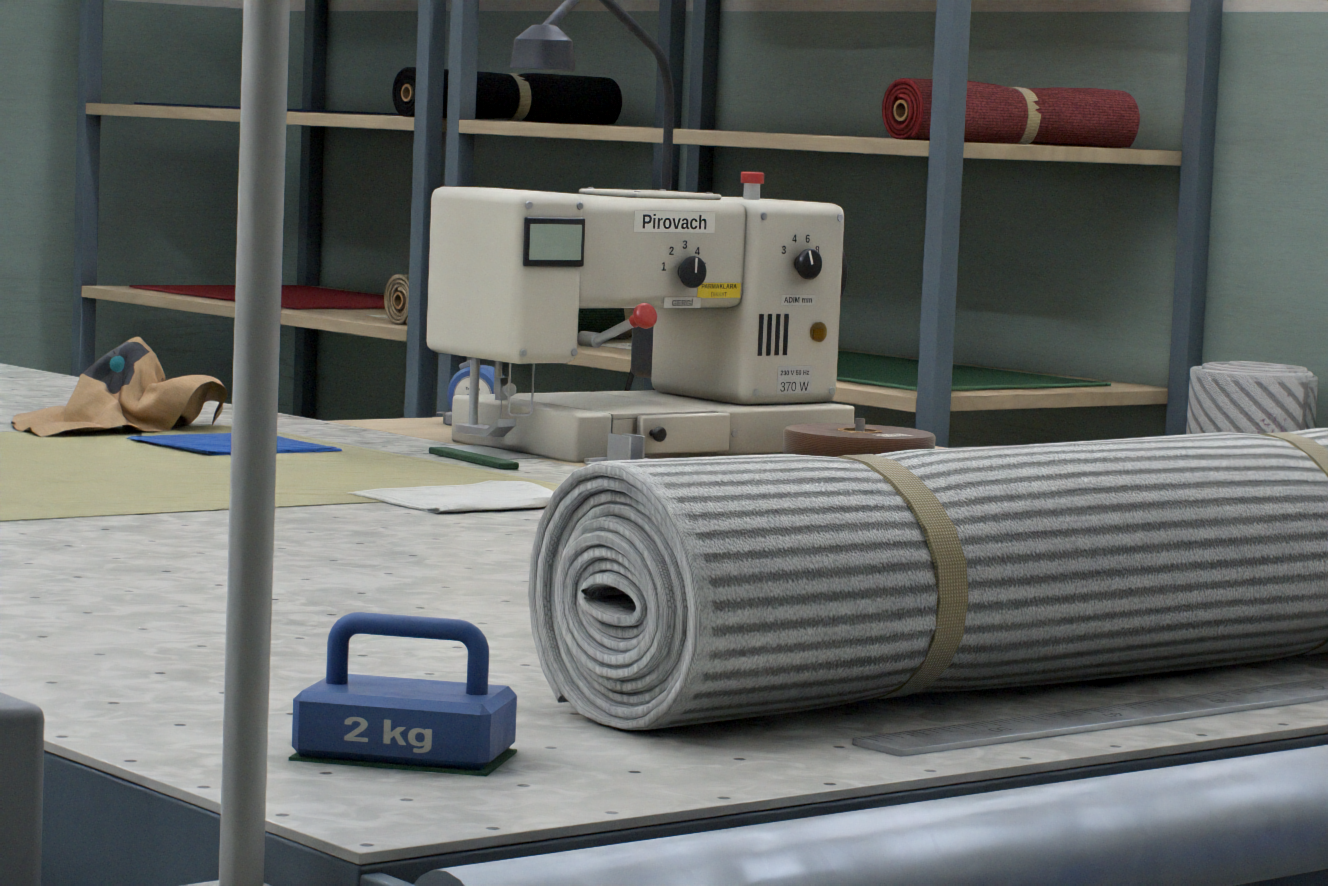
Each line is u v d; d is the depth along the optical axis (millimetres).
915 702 1995
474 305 3313
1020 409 5163
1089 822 1735
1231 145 4806
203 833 1638
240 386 1515
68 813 1747
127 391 3427
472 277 3314
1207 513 2083
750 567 1829
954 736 1867
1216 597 2084
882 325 5406
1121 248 4984
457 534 2698
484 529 2738
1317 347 4693
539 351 3280
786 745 1839
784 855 1603
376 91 6543
